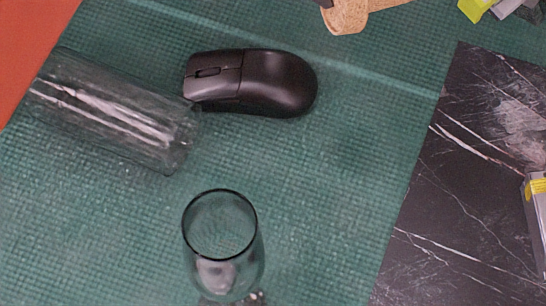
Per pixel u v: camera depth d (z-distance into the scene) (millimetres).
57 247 1001
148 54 1076
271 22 1090
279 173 1029
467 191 1021
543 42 1081
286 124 1048
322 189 1022
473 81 1064
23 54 131
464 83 1063
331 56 1075
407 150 1037
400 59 1074
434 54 1076
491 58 1074
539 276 986
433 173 1028
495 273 991
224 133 1044
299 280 989
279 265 995
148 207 1016
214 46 1080
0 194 1021
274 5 1097
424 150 1037
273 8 1096
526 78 1065
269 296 984
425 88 1062
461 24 1089
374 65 1072
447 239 1003
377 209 1015
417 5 1097
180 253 999
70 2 141
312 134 1044
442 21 1090
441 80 1065
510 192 1020
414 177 1026
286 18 1092
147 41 1082
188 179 1026
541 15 1011
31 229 1008
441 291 984
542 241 963
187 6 1097
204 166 1031
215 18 1092
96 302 981
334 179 1026
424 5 1097
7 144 1040
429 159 1033
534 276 990
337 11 715
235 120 1049
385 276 990
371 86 1063
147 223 1010
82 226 1009
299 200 1018
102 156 1035
